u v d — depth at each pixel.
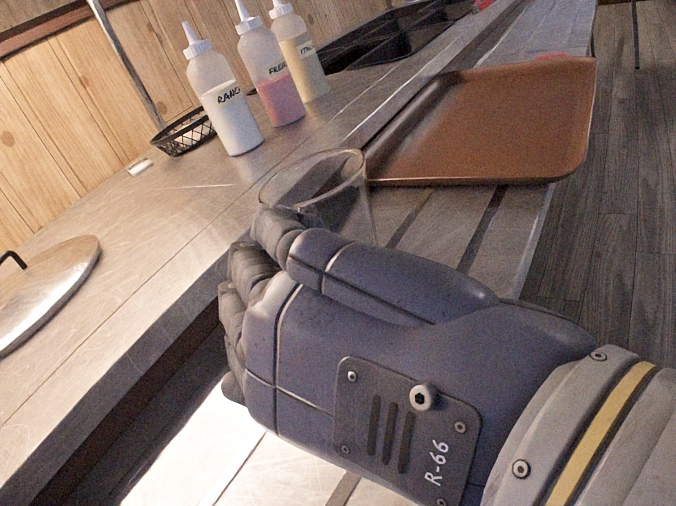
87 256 0.511
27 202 0.820
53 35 0.807
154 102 1.042
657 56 2.471
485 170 0.465
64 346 0.375
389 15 1.633
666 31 2.822
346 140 0.544
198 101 1.154
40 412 0.304
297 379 0.119
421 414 0.095
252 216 0.447
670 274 1.151
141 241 0.515
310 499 0.240
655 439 0.061
